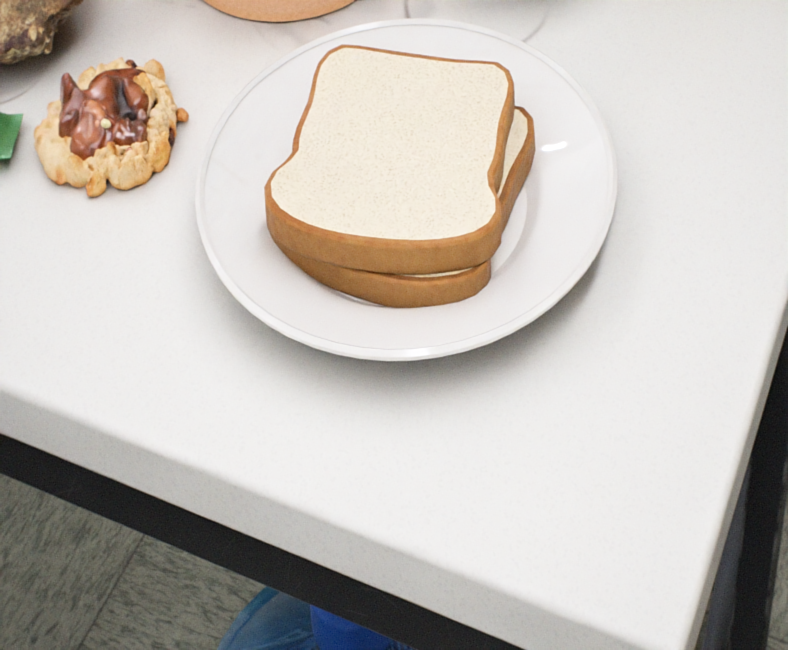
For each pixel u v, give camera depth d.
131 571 1.598
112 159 0.744
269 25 0.830
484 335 0.645
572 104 0.744
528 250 0.692
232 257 0.688
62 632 1.555
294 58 0.776
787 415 1.183
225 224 0.704
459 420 0.646
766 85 0.776
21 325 0.695
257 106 0.756
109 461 0.665
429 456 0.634
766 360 0.660
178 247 0.723
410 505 0.619
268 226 0.694
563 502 0.616
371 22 0.827
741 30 0.806
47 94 0.802
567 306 0.685
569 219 0.698
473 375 0.662
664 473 0.623
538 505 0.615
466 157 0.701
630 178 0.737
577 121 0.737
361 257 0.673
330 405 0.655
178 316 0.694
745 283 0.688
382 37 0.786
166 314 0.695
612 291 0.689
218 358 0.676
